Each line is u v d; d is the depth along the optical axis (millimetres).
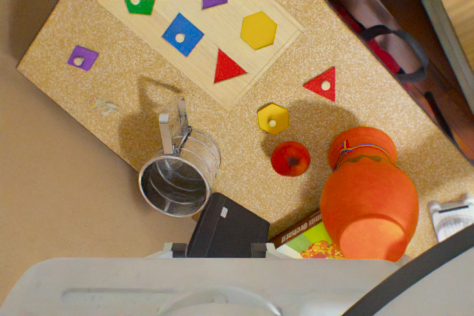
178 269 225
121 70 775
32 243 664
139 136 839
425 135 732
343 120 746
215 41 704
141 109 808
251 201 869
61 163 793
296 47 697
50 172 765
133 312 182
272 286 209
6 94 797
